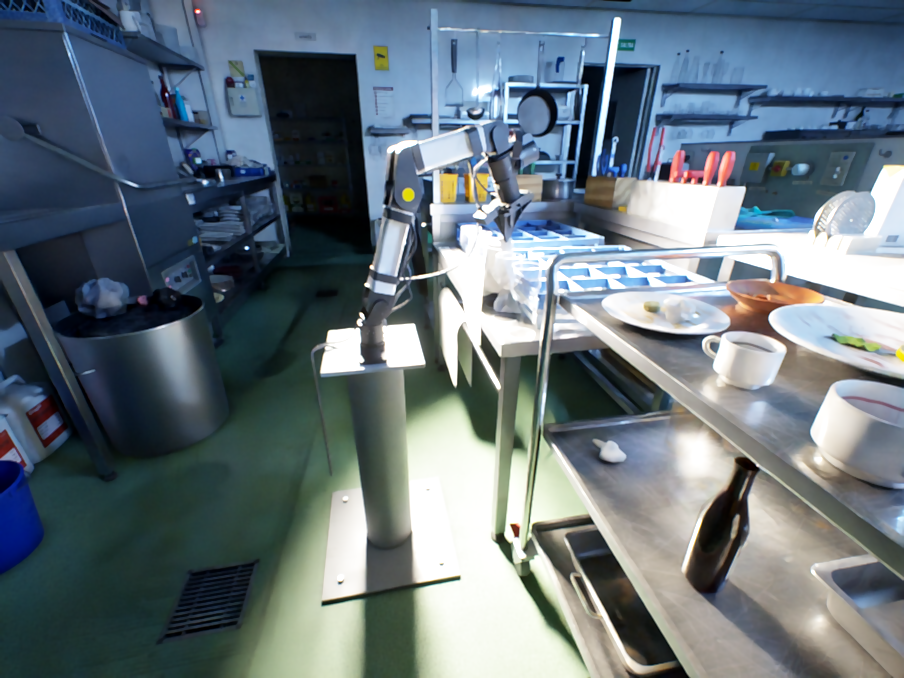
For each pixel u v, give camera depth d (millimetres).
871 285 844
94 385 1472
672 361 560
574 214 2115
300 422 1832
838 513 321
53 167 1602
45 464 1592
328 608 1084
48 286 1508
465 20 4110
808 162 2398
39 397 1605
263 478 1517
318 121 6865
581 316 705
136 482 1502
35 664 974
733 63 4758
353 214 7147
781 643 535
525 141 943
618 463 841
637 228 1572
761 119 5102
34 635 1031
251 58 3930
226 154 4223
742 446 402
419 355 966
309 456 1626
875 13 4556
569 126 4720
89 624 1053
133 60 1853
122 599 1111
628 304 749
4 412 1487
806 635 544
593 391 2067
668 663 737
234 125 4132
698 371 534
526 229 1890
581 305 767
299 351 2490
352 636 1022
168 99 3101
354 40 4015
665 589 599
